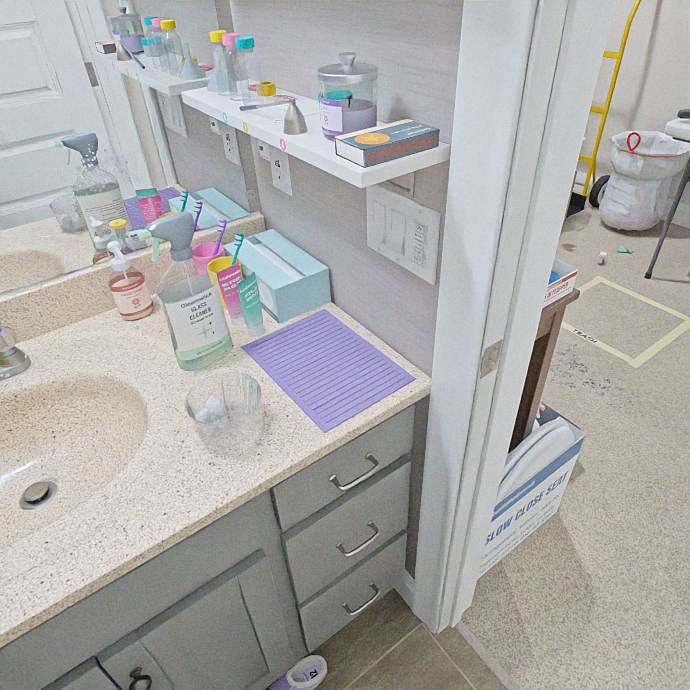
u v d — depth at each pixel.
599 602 1.371
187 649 0.864
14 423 0.921
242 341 0.967
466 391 0.791
